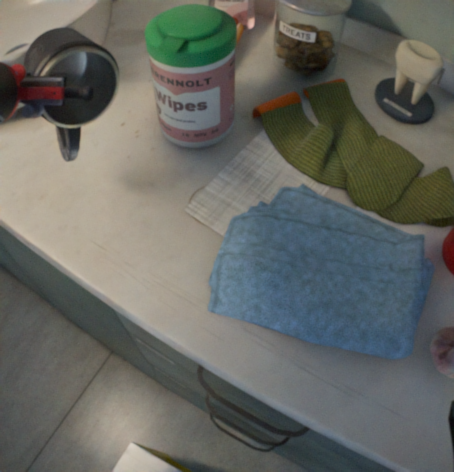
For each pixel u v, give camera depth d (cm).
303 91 65.9
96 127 62.9
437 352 43.3
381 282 47.0
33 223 54.5
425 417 42.3
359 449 42.0
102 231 53.9
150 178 58.0
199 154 60.1
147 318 48.4
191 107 53.7
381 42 69.0
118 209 55.5
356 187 56.3
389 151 59.1
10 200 56.4
